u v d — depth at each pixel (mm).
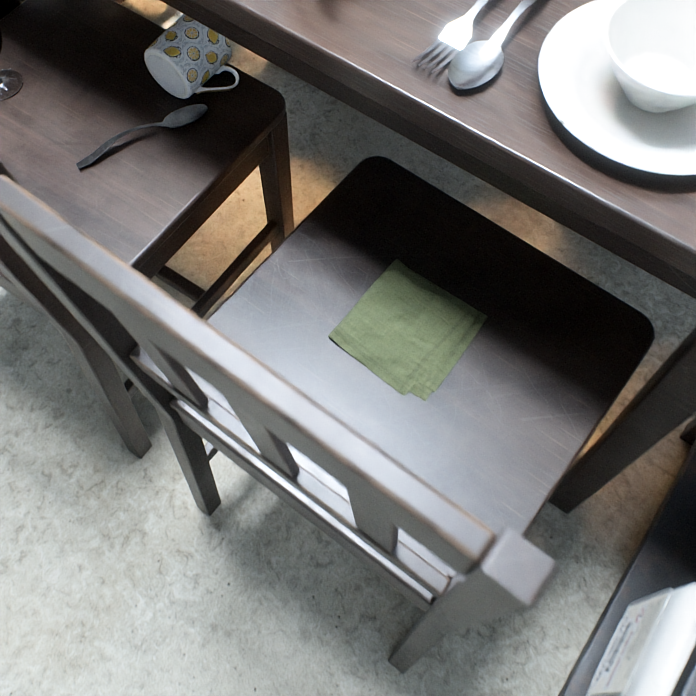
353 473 393
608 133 633
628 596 1069
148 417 1316
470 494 812
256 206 1514
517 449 835
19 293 956
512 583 356
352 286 920
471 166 755
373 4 705
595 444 1065
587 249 1488
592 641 1043
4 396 1327
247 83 1057
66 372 1349
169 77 1010
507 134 641
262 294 912
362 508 522
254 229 1490
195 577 1202
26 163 989
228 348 414
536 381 871
